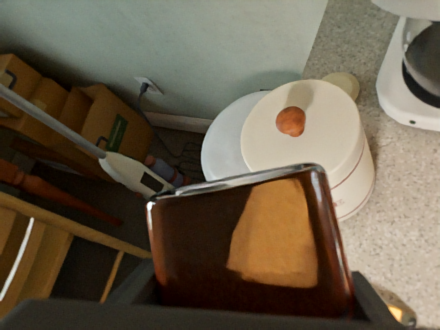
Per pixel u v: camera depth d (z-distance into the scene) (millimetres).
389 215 428
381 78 465
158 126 1952
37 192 1417
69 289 1778
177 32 1126
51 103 1719
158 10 1060
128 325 73
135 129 1829
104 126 1662
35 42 1573
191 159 1771
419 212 416
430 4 284
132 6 1087
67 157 1705
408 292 391
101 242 1364
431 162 431
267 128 394
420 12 296
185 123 1767
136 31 1205
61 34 1418
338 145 352
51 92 1707
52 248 1300
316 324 74
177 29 1111
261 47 1044
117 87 1702
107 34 1291
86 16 1232
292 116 357
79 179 2052
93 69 1613
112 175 1259
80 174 2002
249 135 400
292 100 394
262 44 1030
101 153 1179
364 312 103
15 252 1373
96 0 1126
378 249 419
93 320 74
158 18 1095
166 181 1421
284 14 893
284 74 1124
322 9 836
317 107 378
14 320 74
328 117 368
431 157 433
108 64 1511
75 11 1228
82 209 1601
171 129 1904
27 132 1663
